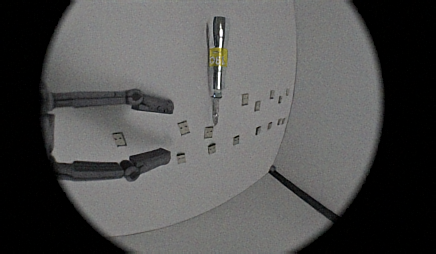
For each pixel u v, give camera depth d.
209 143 0.147
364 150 0.086
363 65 0.087
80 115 0.061
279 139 0.288
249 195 0.260
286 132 0.291
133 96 0.056
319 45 0.166
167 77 0.100
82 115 0.062
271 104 0.204
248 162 0.224
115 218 0.092
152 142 0.107
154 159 0.069
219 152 0.163
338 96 0.147
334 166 0.145
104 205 0.081
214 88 0.110
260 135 0.213
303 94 0.232
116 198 0.091
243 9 0.118
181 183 0.143
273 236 0.124
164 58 0.093
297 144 0.254
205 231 0.160
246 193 0.269
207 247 0.120
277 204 0.209
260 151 0.238
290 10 0.178
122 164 0.052
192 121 0.125
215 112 0.125
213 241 0.134
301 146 0.241
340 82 0.140
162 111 0.081
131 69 0.081
